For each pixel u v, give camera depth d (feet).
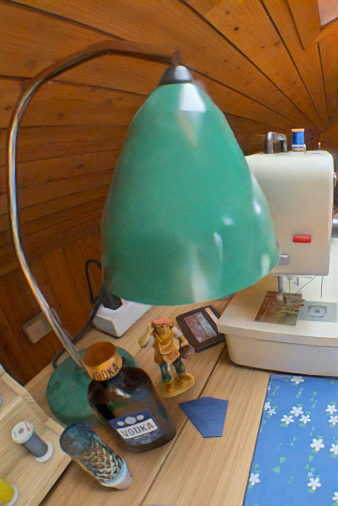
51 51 0.616
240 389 0.901
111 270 0.386
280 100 3.433
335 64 3.116
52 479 0.345
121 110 1.341
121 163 0.397
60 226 2.163
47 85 0.738
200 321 1.293
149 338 0.764
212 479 0.531
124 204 0.373
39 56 0.589
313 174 0.727
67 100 0.914
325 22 1.791
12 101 0.641
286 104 3.846
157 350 0.781
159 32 0.953
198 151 0.405
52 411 0.593
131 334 1.163
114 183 0.400
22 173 1.054
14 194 0.547
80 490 0.377
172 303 0.373
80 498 0.352
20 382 1.763
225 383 0.927
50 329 2.290
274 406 0.822
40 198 1.434
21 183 1.113
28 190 1.231
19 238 0.597
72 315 2.791
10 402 0.428
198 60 1.396
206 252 0.391
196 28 1.089
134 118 0.407
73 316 2.806
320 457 0.613
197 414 0.762
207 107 0.439
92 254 3.258
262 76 2.255
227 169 0.439
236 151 0.481
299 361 0.934
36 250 2.139
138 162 0.379
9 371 1.662
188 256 0.378
